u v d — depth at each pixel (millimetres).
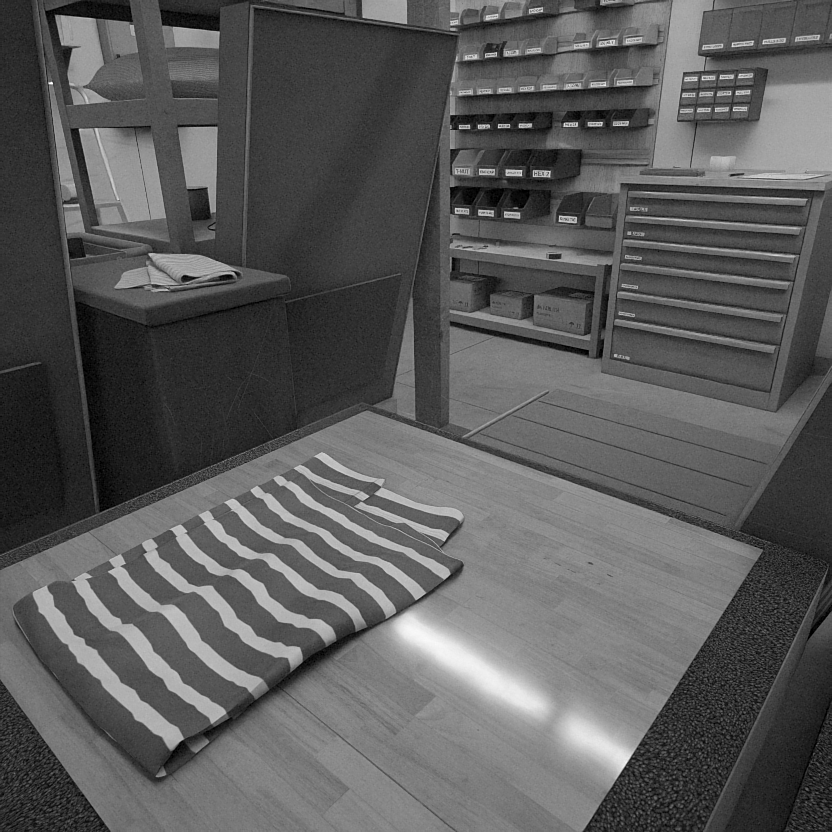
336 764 418
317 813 389
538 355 3327
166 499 726
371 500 707
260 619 530
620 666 490
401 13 3852
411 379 3043
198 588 555
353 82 1100
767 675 481
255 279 973
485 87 3405
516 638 518
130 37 3352
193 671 480
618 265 2852
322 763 419
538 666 491
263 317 987
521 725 443
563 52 3278
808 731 879
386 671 489
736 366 2659
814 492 599
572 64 3267
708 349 2712
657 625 529
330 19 1008
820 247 2453
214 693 459
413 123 1253
